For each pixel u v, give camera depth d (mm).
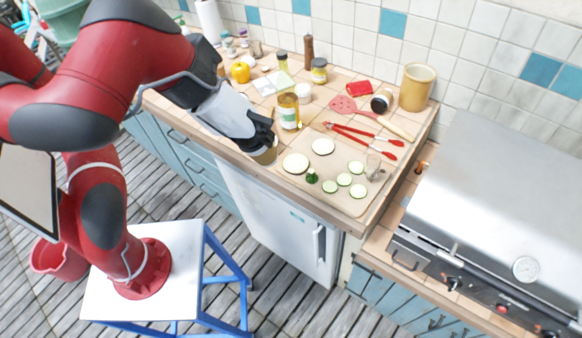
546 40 635
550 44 634
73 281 1607
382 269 857
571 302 495
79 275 1603
